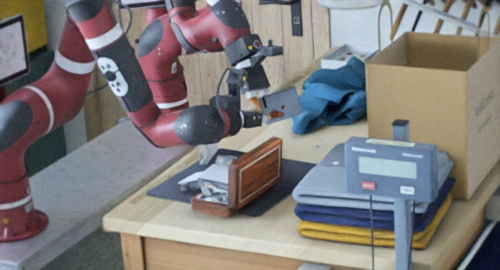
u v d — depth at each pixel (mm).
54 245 3328
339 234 3041
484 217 3434
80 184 3665
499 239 3962
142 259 3309
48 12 5143
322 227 3046
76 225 3405
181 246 3250
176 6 3503
